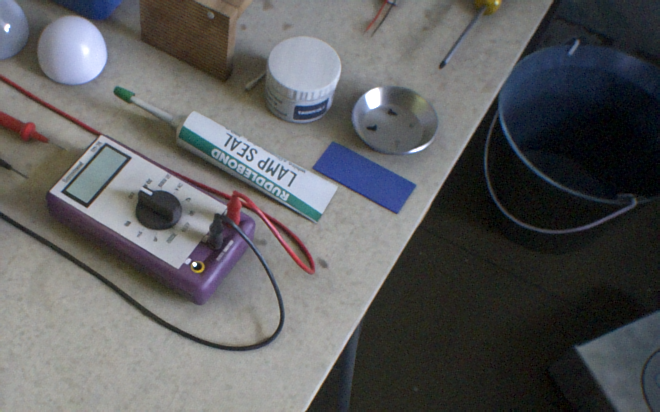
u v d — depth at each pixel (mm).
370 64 724
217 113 697
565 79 1490
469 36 741
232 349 598
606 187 1575
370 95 691
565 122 1564
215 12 653
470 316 1470
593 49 1444
